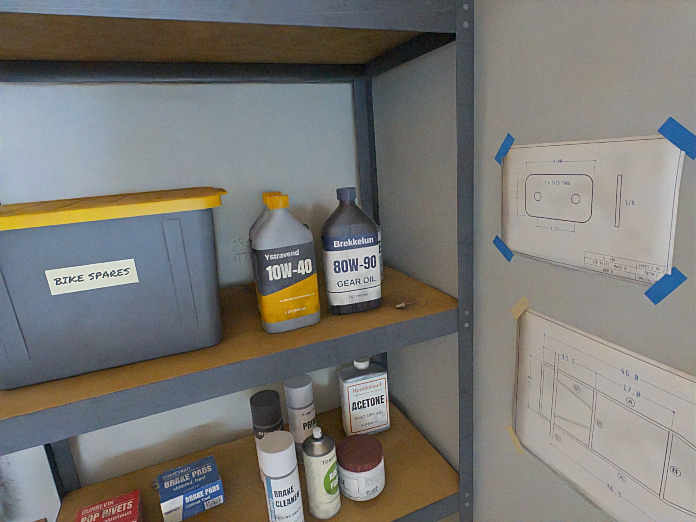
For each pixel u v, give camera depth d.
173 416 1.077
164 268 0.628
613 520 0.615
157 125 0.929
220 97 0.968
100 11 0.483
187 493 0.862
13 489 0.965
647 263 0.509
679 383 0.495
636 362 0.540
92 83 0.867
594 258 0.573
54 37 0.666
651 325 0.518
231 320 0.803
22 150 0.845
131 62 0.848
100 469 1.032
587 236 0.578
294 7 0.564
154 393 0.596
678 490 0.517
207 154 0.982
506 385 0.789
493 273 0.772
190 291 0.649
